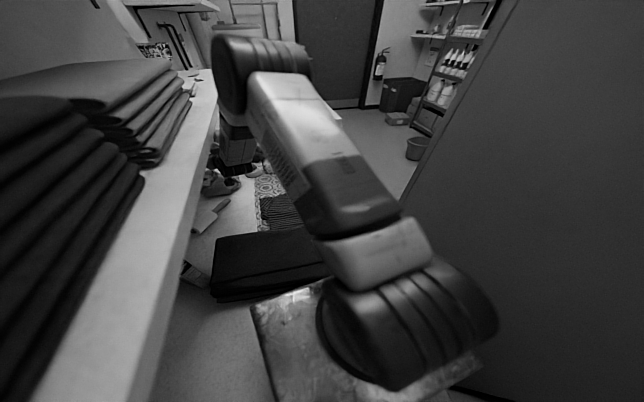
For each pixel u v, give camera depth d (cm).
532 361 30.4
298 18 286.5
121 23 75.9
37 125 15.2
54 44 47.5
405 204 53.1
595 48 18.4
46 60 44.8
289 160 20.3
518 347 32.1
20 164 13.6
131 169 23.8
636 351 20.2
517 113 25.2
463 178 34.7
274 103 20.8
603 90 18.5
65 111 17.6
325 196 18.3
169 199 24.1
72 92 22.3
